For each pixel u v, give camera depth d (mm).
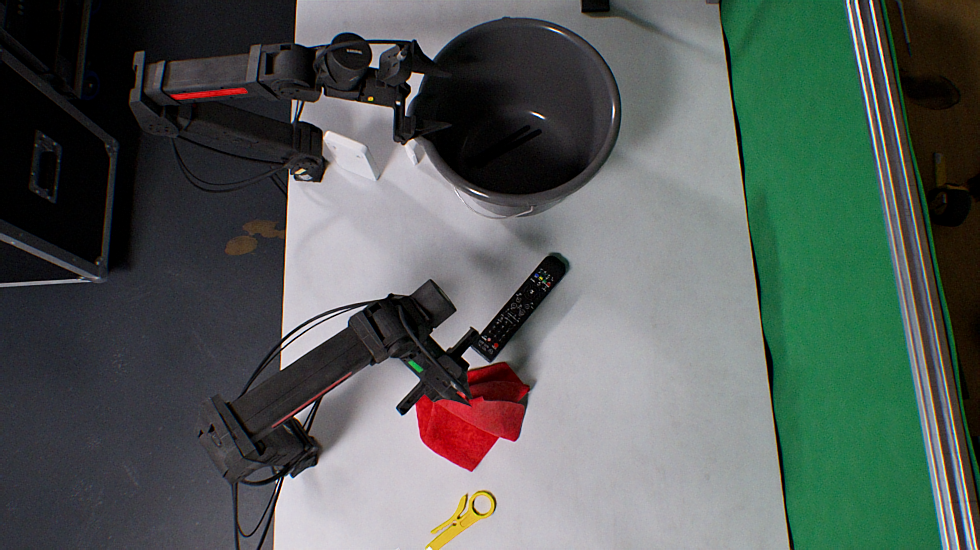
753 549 1256
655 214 1417
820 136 1094
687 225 1410
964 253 1241
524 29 1264
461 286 1383
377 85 1112
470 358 1347
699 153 1449
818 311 1122
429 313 1036
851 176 999
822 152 1085
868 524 989
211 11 2414
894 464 922
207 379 2095
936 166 1273
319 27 1533
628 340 1353
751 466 1292
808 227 1148
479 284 1384
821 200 1095
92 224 1990
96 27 2403
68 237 1872
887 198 855
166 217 2225
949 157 1288
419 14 1538
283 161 1341
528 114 1467
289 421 1178
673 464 1294
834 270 1067
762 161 1338
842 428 1054
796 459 1234
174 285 2169
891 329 920
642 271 1387
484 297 1377
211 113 1201
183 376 2098
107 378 2098
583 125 1369
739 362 1340
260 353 2113
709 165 1443
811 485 1175
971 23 1358
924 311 807
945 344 790
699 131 1462
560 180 1432
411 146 1459
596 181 1436
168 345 2122
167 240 2206
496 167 1440
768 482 1284
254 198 2239
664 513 1273
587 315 1366
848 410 1032
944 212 1208
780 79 1243
